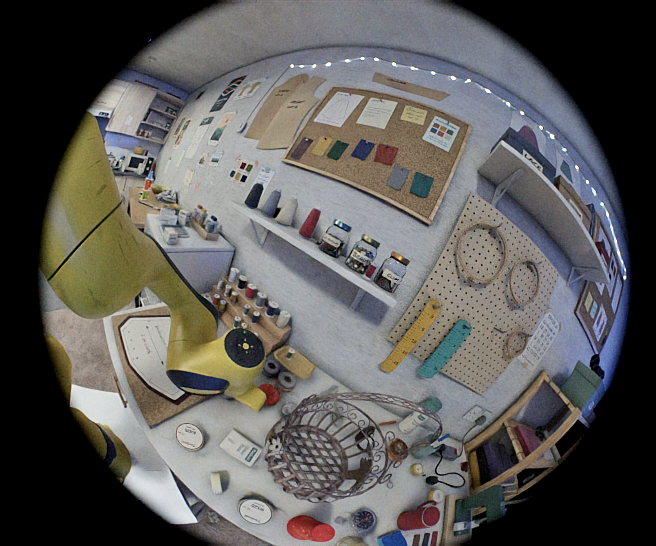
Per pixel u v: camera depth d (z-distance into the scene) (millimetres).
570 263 284
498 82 242
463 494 183
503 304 424
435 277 508
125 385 175
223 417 316
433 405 466
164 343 366
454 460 371
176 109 1235
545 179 199
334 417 489
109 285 60
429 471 325
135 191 776
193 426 229
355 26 292
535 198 284
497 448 332
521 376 398
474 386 468
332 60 527
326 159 600
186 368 177
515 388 406
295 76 612
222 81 875
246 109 749
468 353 479
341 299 648
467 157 433
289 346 691
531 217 363
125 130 632
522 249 381
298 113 626
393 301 416
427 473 316
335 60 522
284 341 702
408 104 458
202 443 206
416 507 177
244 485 172
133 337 288
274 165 698
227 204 822
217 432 267
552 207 236
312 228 551
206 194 898
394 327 568
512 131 222
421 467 335
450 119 413
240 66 760
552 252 332
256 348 250
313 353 714
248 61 694
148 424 150
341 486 252
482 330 458
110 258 59
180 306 227
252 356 234
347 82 531
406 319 552
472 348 473
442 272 499
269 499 161
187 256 561
